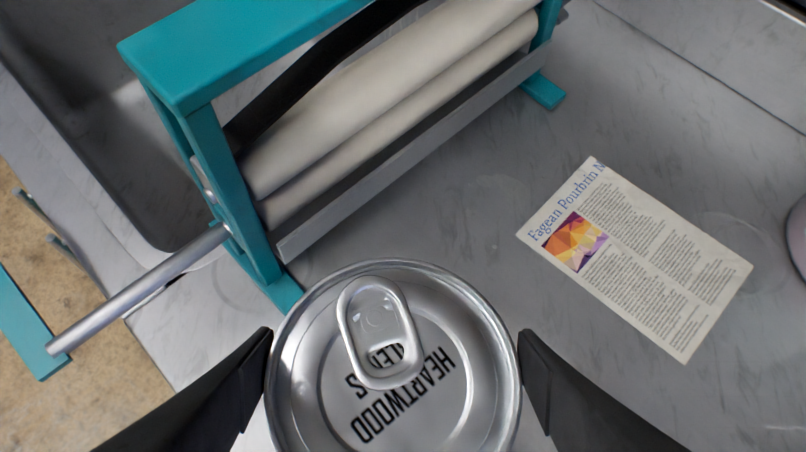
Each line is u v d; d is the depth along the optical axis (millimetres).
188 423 109
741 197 546
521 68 523
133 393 1325
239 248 486
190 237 864
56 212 528
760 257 515
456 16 443
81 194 538
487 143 574
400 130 470
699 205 541
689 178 556
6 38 797
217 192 351
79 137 941
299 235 434
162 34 293
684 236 524
